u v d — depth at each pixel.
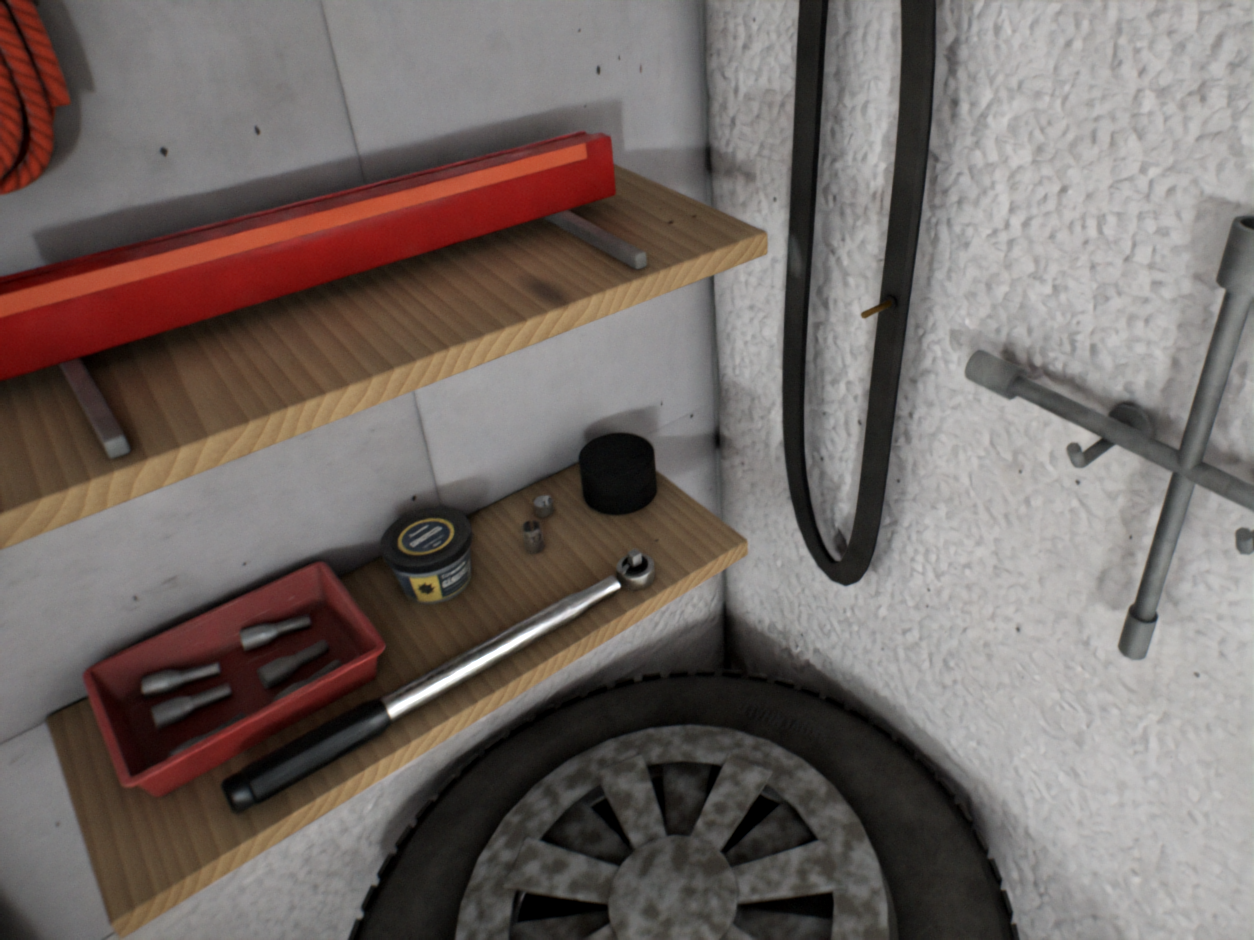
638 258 0.682
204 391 0.553
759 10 0.871
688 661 1.352
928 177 0.793
